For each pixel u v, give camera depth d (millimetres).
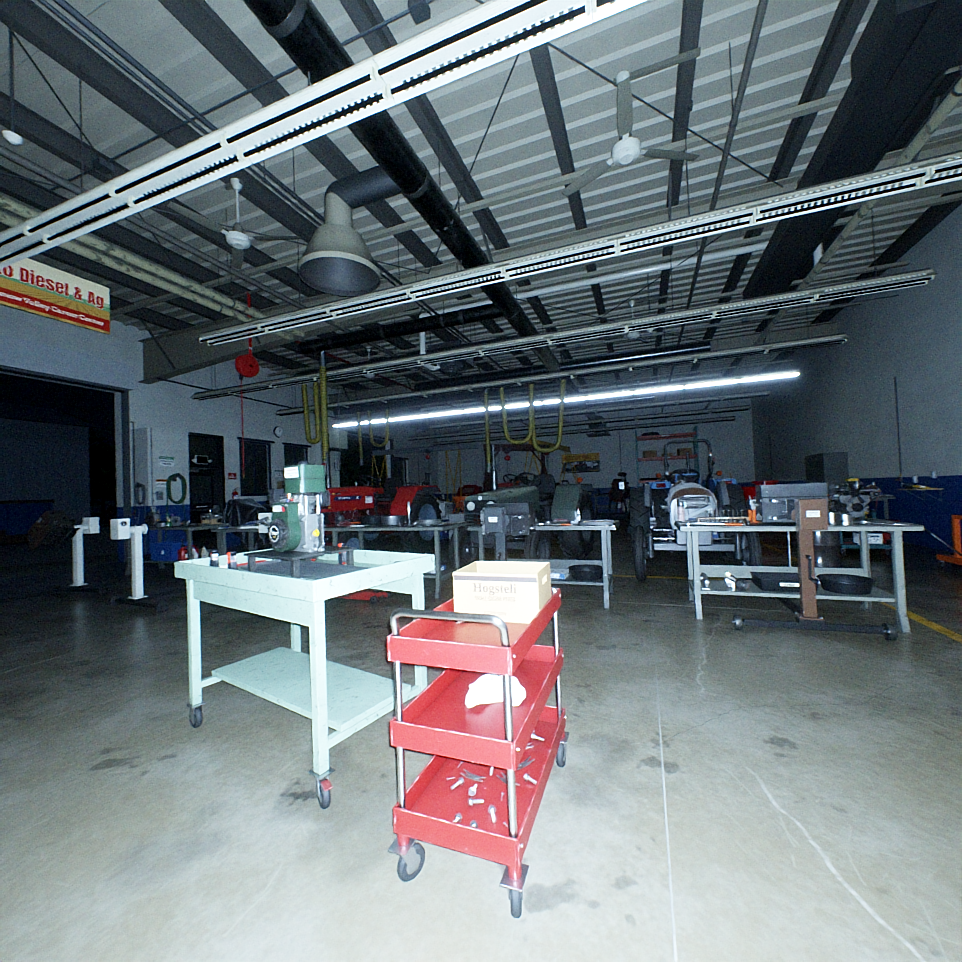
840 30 3643
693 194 5848
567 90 4269
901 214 6463
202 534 10932
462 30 2307
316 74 2754
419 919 1223
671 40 3784
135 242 6199
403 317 9542
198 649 2327
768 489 3627
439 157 4453
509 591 1662
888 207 6283
